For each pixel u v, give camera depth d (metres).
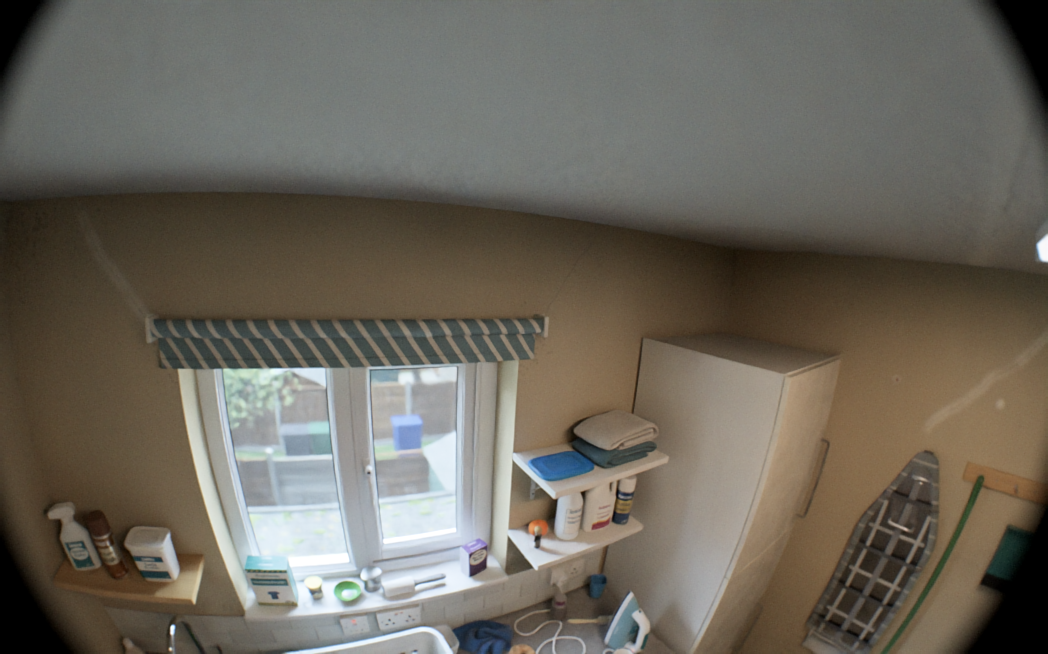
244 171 0.525
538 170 0.556
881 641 0.675
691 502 1.058
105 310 0.568
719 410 1.004
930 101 0.141
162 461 0.657
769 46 0.162
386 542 1.151
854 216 0.515
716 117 0.281
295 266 0.793
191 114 0.266
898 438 0.862
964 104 0.121
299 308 0.808
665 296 1.344
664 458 1.104
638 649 0.958
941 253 0.621
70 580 0.374
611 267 1.208
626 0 0.153
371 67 0.237
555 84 0.266
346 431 1.012
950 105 0.132
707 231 1.063
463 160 0.517
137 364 0.620
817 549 1.056
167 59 0.164
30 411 0.443
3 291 0.377
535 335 1.109
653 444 1.124
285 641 0.815
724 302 1.535
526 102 0.306
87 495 0.532
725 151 0.362
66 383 0.512
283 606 0.833
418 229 0.919
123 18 0.105
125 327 0.599
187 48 0.160
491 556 1.260
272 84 0.242
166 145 0.335
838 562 0.960
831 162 0.312
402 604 0.976
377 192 0.787
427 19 0.180
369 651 0.794
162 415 0.657
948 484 0.660
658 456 1.114
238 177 0.564
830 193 0.423
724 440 0.978
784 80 0.193
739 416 0.941
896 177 0.289
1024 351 0.481
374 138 0.411
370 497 1.026
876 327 0.977
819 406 0.977
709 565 0.955
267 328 0.732
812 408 0.940
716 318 1.518
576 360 1.188
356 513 1.044
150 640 0.575
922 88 0.133
